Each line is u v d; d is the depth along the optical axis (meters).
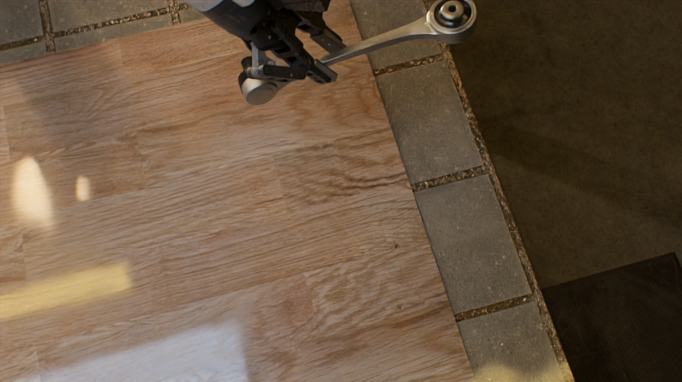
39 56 1.091
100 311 0.962
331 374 0.936
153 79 1.079
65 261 0.984
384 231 1.001
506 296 0.974
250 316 0.961
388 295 0.971
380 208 1.012
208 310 0.963
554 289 1.804
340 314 0.962
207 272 0.980
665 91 1.996
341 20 1.115
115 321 0.957
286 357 0.943
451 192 1.024
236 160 1.036
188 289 0.972
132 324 0.956
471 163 1.039
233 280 0.977
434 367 0.940
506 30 2.059
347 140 1.047
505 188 1.898
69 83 1.076
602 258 1.836
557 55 2.033
